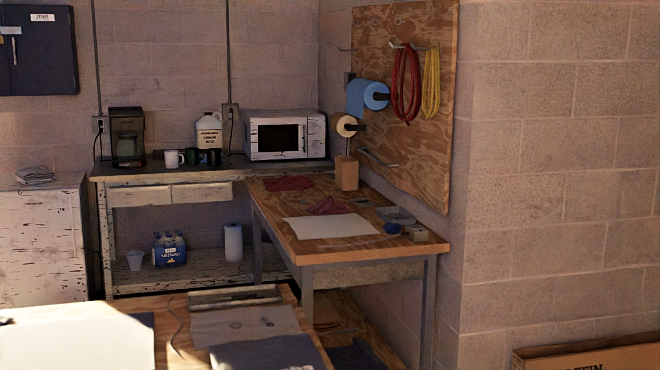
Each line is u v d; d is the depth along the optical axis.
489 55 2.262
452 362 2.566
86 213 3.929
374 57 3.169
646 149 2.526
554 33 2.308
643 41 2.413
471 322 2.495
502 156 2.366
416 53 2.644
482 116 2.308
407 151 2.823
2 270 3.616
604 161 2.488
